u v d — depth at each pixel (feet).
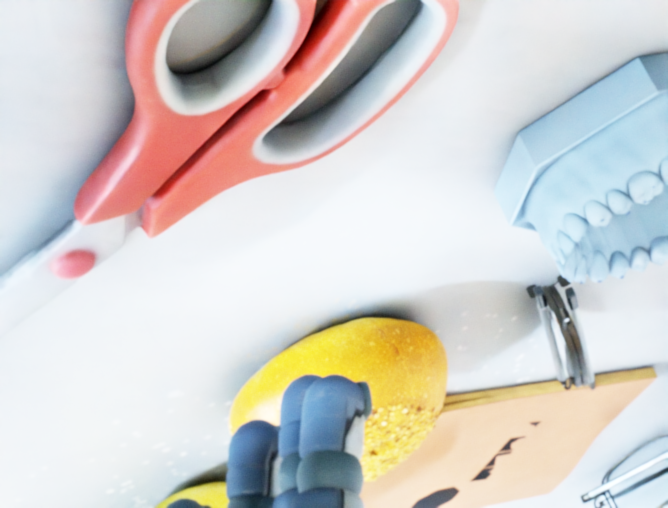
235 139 1.009
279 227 1.205
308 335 1.395
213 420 1.476
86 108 0.980
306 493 0.879
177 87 0.954
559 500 2.177
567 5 1.091
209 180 1.037
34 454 1.389
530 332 1.593
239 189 1.134
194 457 1.537
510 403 1.699
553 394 1.729
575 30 1.123
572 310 1.423
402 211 1.260
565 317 1.393
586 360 1.520
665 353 1.811
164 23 0.876
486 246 1.377
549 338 1.485
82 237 1.054
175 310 1.257
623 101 1.178
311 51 0.968
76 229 1.045
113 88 0.973
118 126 1.010
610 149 1.179
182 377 1.370
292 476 0.956
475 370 1.626
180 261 1.192
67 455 1.418
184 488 1.597
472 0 1.041
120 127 1.011
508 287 1.473
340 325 1.374
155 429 1.443
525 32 1.100
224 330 1.322
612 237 1.275
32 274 1.070
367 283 1.350
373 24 1.021
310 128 1.062
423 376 1.378
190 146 0.993
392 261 1.331
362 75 1.051
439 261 1.367
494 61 1.117
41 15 0.888
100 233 1.058
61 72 0.940
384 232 1.280
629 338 1.721
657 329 1.731
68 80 0.949
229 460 1.023
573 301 1.406
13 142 0.981
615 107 1.180
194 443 1.507
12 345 1.204
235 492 1.004
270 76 0.959
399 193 1.232
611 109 1.181
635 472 2.076
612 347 1.725
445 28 0.983
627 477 2.084
